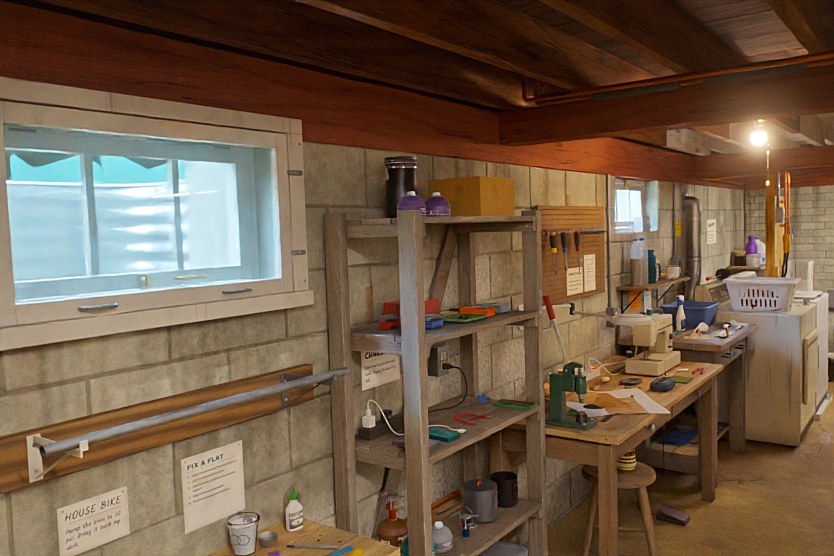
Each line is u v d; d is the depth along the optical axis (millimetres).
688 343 4051
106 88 1672
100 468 1674
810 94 2425
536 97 2762
